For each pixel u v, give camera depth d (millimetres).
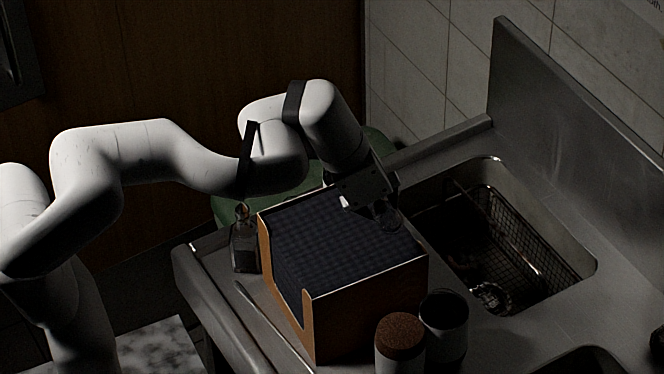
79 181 1631
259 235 2177
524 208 2435
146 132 1704
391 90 2928
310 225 2136
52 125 2624
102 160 1666
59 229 1644
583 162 2277
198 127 2862
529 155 2437
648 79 2053
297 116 1745
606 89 2168
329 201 2165
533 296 2480
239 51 2788
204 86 2795
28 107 2561
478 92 2568
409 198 2436
